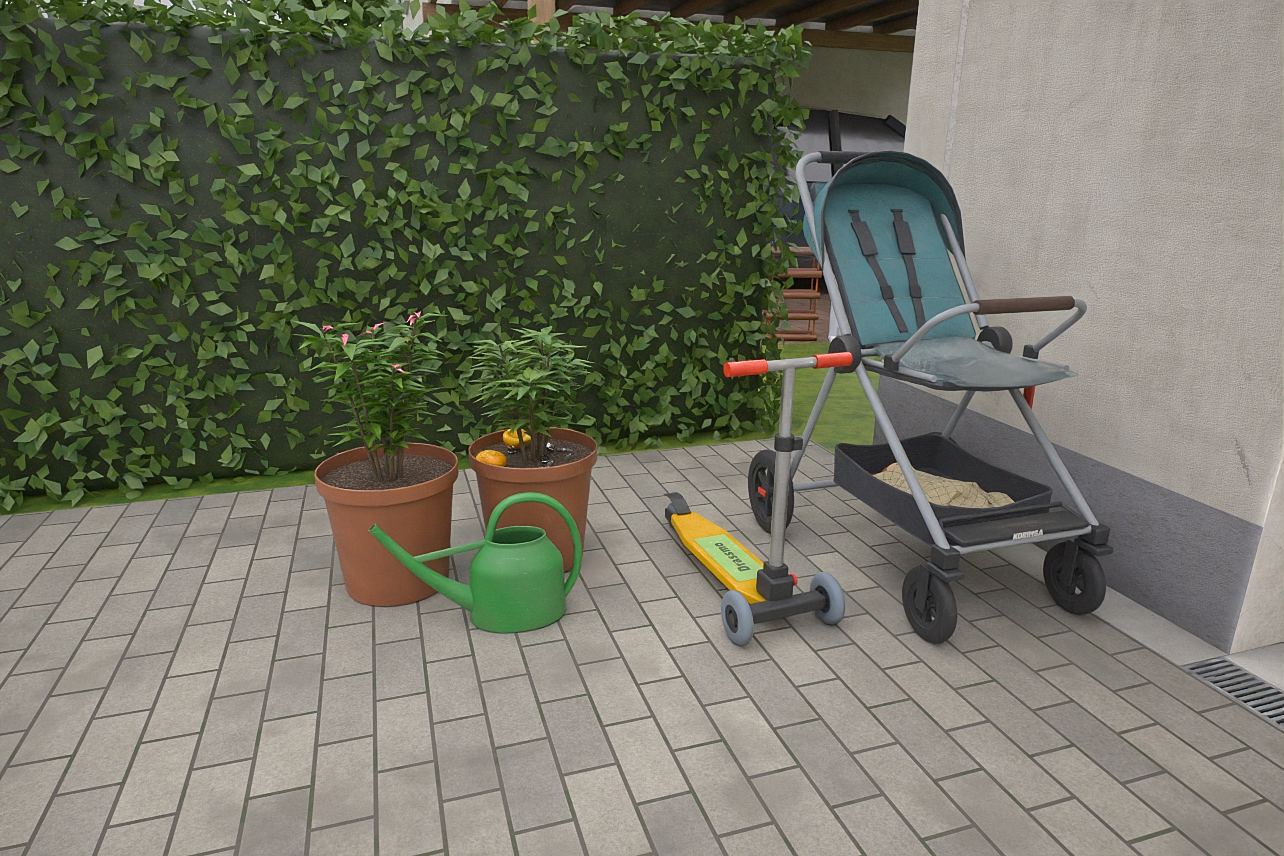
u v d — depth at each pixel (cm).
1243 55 158.8
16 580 197.3
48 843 121.1
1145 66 178.8
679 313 292.8
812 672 164.2
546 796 131.1
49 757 138.6
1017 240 218.6
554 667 165.0
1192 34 168.1
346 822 125.5
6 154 218.4
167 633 175.6
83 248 230.2
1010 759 140.4
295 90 235.0
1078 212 198.9
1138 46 180.0
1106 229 191.7
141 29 220.3
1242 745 144.4
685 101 271.1
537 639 174.8
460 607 187.2
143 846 120.7
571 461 201.6
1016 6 212.1
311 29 226.1
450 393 275.2
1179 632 179.8
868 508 244.4
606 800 130.4
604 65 259.7
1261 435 161.6
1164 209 177.3
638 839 122.8
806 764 138.7
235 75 226.8
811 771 137.1
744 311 299.5
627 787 133.2
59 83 216.6
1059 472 186.1
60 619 180.6
